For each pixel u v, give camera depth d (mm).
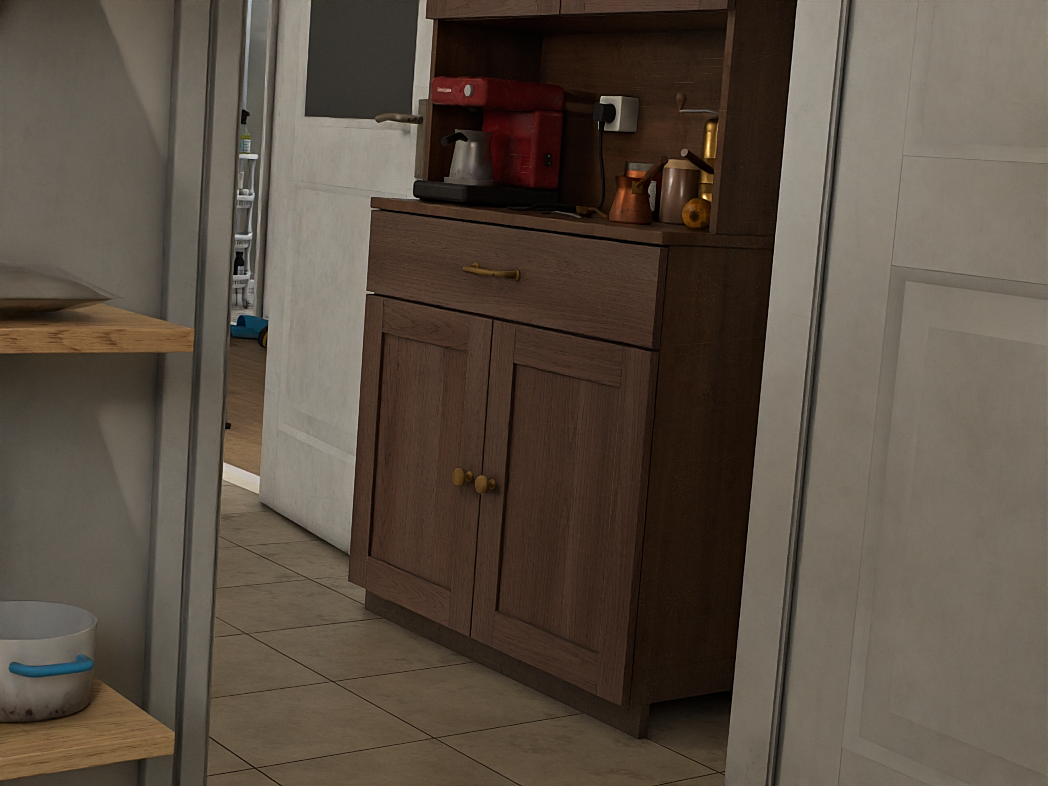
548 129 3487
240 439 5609
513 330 3153
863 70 2272
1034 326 2066
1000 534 2105
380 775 2708
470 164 3464
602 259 2947
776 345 2465
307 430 4366
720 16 2962
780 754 2493
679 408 2909
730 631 3062
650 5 2987
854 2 2351
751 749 2523
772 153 2947
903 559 2234
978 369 2128
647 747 2932
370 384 3547
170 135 1748
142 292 1761
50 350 1388
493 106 3408
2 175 1658
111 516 1778
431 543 3395
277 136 8574
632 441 2895
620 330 2913
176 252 1757
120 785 1831
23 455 1713
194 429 1806
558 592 3076
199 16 1733
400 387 3472
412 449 3442
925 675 2206
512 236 3149
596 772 2794
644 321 2864
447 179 3481
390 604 3588
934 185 2176
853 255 2292
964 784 2163
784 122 2953
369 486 3558
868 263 2270
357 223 4078
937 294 2188
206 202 1773
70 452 1741
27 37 1652
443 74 3565
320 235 4276
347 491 4119
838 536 2322
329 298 4226
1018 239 2071
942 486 2178
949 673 2174
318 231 4287
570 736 2959
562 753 2871
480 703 3100
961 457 2153
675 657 2992
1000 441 2103
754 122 2912
